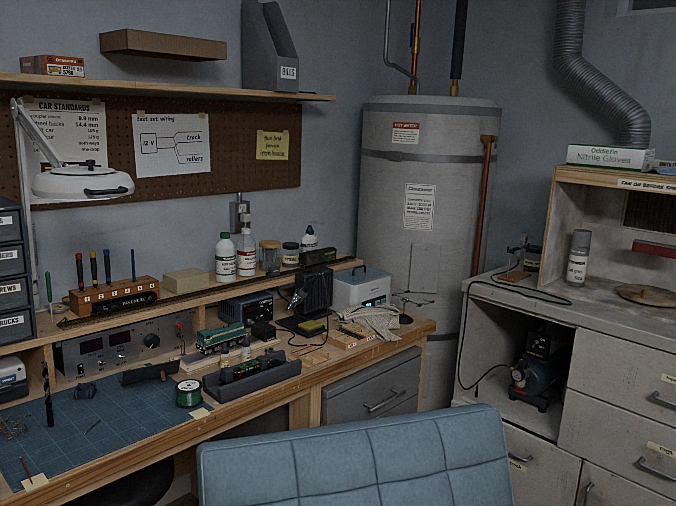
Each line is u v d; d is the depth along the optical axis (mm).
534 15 2107
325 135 2189
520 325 2175
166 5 1616
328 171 2243
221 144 1825
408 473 1085
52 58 1255
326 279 1744
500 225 2347
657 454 1446
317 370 1390
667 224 1713
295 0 1948
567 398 1602
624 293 1622
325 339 1563
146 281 1440
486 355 2007
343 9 2120
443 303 2059
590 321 1517
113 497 1249
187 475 2024
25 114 1175
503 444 1209
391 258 2050
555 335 1855
